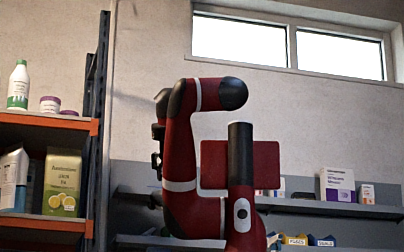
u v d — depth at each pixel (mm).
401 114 3960
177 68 3676
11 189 2843
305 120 3782
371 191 3605
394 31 4227
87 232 2819
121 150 3460
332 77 3897
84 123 2963
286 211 3568
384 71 4196
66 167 2940
